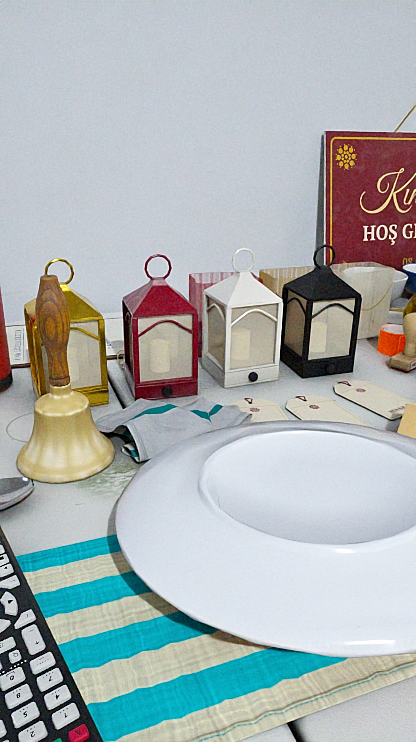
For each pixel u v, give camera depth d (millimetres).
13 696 264
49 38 755
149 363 589
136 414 534
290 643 258
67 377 463
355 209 973
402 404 598
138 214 882
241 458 402
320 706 282
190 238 926
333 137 932
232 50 842
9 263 841
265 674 299
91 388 578
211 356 664
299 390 631
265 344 638
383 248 1009
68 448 462
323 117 930
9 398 600
